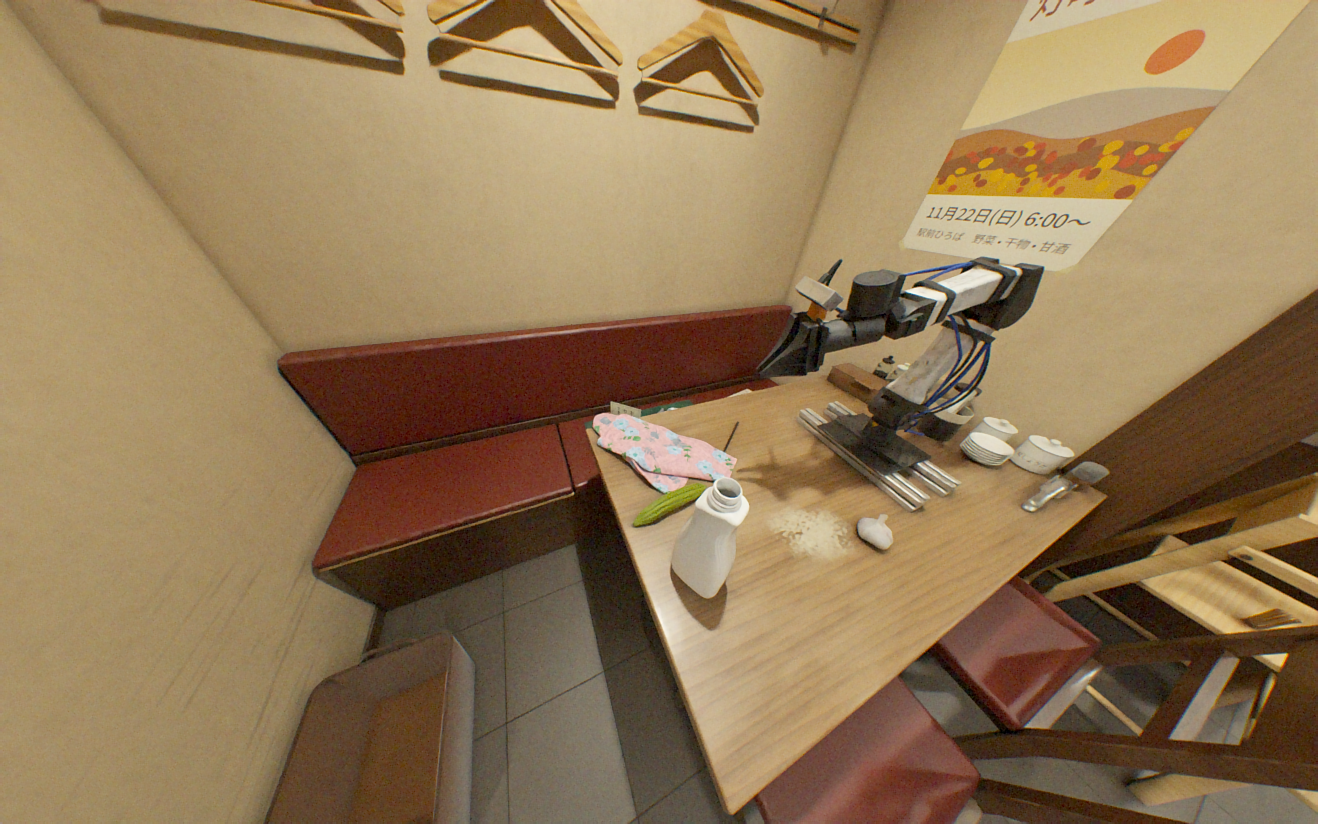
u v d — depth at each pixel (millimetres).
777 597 501
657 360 1311
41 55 491
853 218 1150
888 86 975
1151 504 682
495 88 716
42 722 368
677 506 614
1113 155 647
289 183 676
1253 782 376
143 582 479
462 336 977
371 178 721
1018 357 831
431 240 832
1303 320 515
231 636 581
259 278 744
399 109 677
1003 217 806
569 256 997
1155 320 641
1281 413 544
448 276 896
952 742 561
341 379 874
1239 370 569
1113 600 1140
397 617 1027
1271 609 718
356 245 779
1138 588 1084
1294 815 782
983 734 656
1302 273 514
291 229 718
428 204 787
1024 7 713
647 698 896
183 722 490
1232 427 585
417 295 893
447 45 652
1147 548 1051
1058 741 533
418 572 984
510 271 954
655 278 1165
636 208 993
